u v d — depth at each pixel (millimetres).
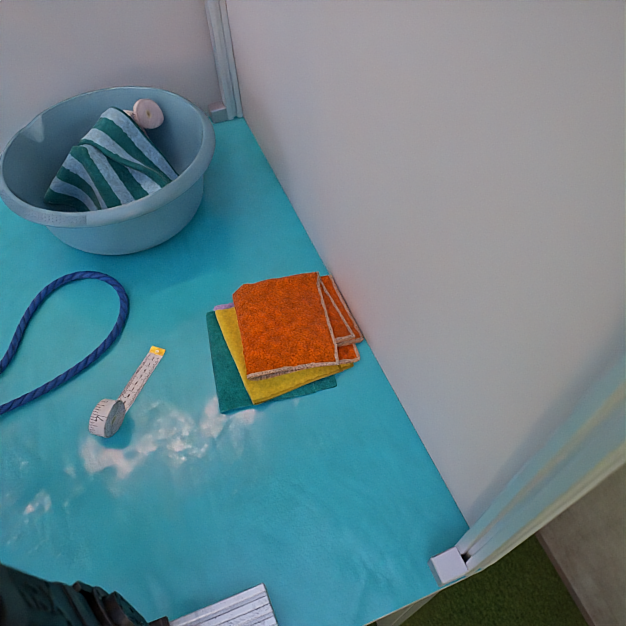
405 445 624
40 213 677
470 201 356
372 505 585
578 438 284
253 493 595
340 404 657
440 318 462
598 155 240
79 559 557
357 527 572
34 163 807
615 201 240
